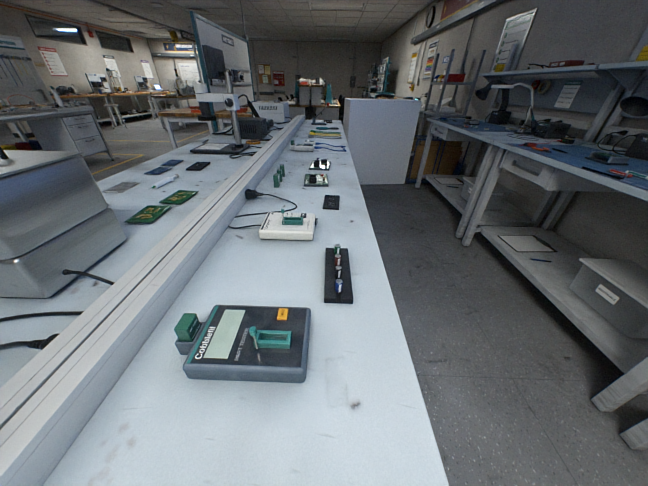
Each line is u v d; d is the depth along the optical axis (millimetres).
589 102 1763
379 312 395
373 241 575
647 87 1443
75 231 435
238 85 4034
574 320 1273
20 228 355
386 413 274
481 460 918
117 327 307
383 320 382
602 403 1051
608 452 946
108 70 7472
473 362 1246
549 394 1122
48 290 395
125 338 307
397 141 3167
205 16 6117
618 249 1600
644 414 1060
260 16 6004
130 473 228
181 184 869
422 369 1210
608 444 967
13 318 367
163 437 251
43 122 3435
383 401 284
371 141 3132
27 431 215
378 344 347
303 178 949
